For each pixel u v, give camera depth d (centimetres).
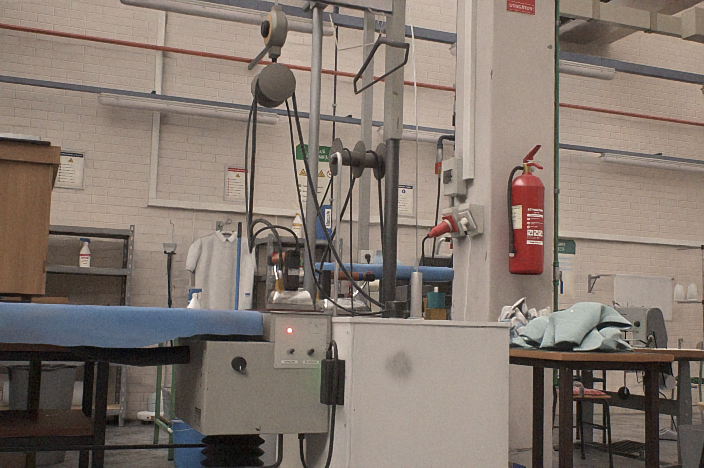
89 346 207.1
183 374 223.1
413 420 202.3
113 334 190.5
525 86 387.8
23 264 254.0
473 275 384.9
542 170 387.3
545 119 390.2
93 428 232.8
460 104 407.2
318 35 257.5
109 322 190.6
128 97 718.8
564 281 883.8
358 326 199.3
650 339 542.9
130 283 681.2
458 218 392.8
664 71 746.4
